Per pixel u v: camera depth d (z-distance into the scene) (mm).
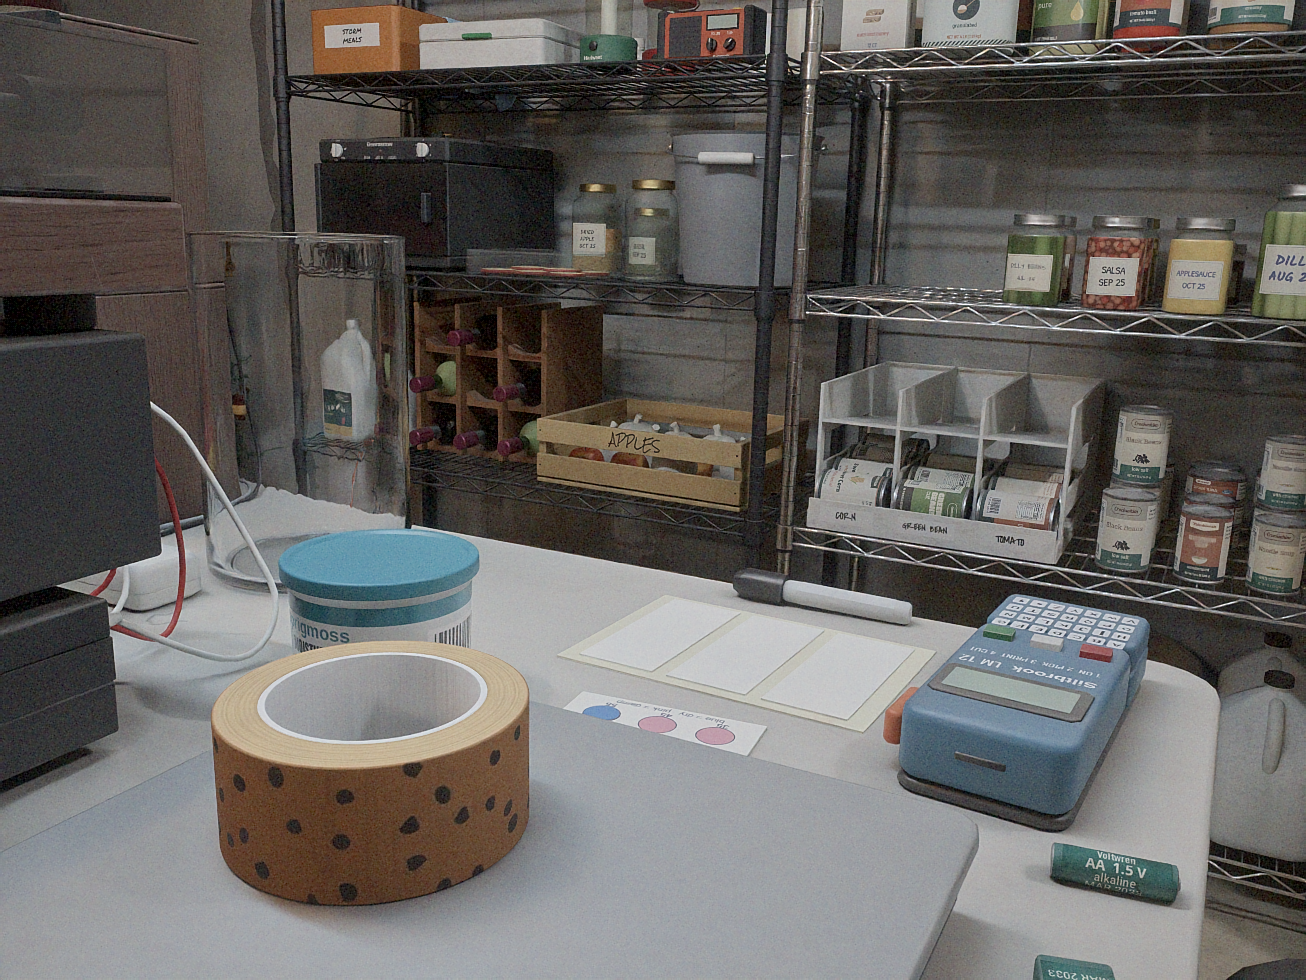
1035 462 2073
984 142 2036
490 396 2402
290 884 369
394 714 454
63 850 396
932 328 2144
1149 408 1752
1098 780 564
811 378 2276
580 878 388
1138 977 416
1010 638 626
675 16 1869
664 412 2333
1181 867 488
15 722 510
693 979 338
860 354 2219
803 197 1747
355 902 368
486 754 381
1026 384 2031
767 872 394
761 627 757
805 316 1788
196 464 989
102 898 369
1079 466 2038
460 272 2163
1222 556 1609
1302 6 1777
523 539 2691
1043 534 1688
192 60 937
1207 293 1540
